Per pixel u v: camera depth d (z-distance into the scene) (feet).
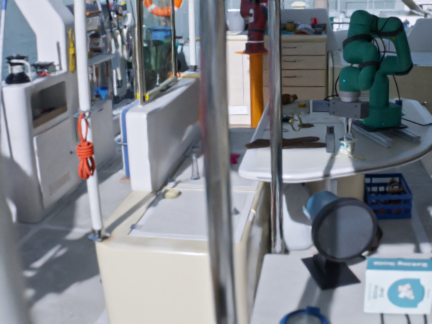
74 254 8.263
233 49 15.832
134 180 7.506
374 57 6.308
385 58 7.122
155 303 5.871
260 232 7.492
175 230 6.279
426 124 7.618
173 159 8.397
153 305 5.876
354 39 6.413
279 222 3.622
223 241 1.555
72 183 10.829
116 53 16.008
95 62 12.451
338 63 14.719
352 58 6.391
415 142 6.757
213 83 1.503
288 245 8.646
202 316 5.858
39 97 10.819
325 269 3.336
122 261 5.829
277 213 3.612
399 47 6.714
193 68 10.765
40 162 9.496
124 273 5.846
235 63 15.873
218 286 1.572
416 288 2.795
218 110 1.513
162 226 6.375
